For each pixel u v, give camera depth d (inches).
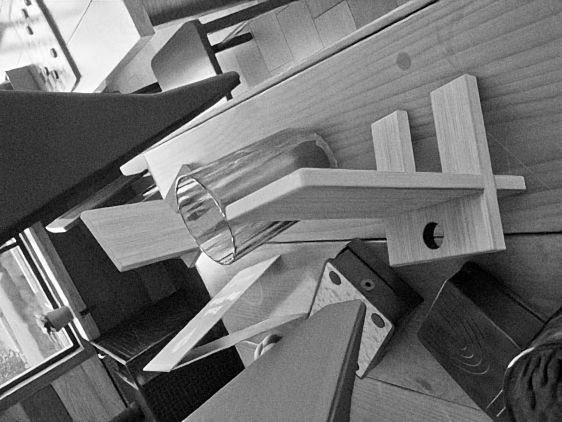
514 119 9.81
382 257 14.67
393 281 14.27
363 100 12.54
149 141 3.25
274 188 8.21
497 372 11.40
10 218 2.35
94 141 2.86
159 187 25.55
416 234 11.03
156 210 21.63
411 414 17.16
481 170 9.56
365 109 12.62
